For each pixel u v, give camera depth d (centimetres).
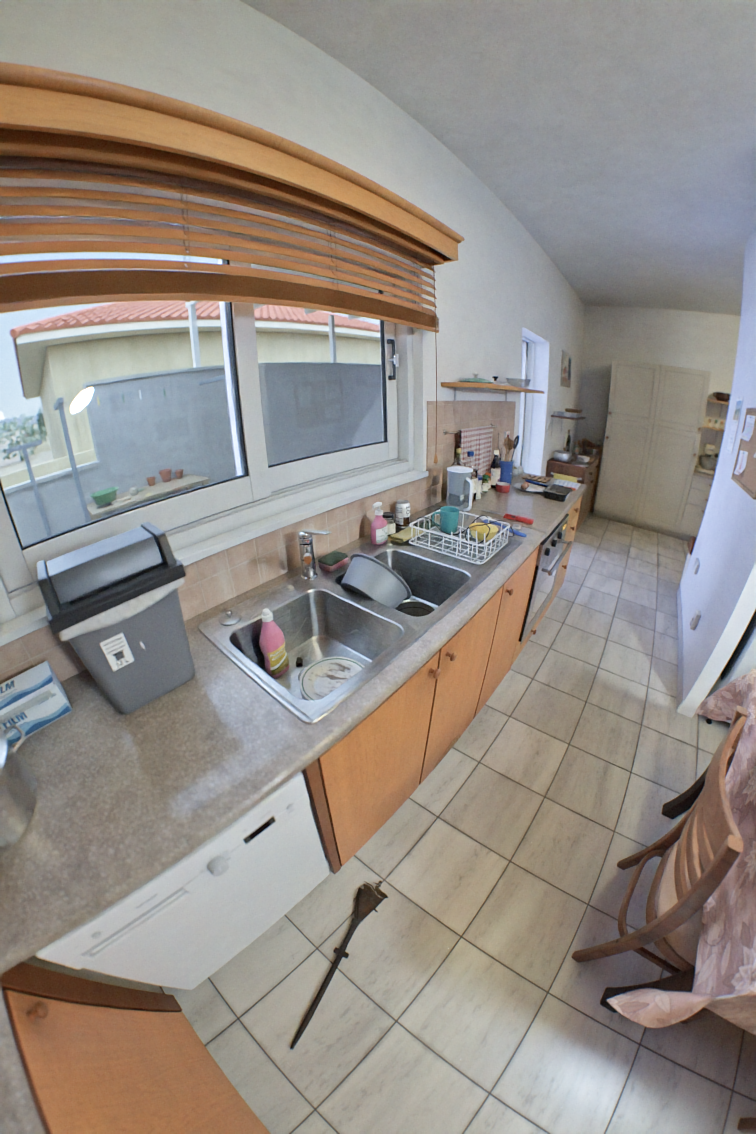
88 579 57.1
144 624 65.8
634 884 68.9
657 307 301.7
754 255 108.5
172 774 56.5
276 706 72.8
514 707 175.1
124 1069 25.0
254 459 113.0
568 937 75.0
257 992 68.6
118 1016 36.1
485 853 109.3
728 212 99.7
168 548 66.6
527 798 127.6
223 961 67.7
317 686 99.1
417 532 150.0
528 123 87.3
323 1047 54.6
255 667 83.5
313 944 83.8
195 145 45.5
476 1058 48.5
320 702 73.3
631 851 95.5
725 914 36.0
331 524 136.9
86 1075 19.1
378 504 137.6
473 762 148.5
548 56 51.2
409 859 111.0
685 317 286.7
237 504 113.5
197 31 37.2
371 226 92.2
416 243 109.6
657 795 112.9
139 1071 26.8
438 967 74.7
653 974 55.7
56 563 57.2
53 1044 19.9
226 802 52.3
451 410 177.0
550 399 312.3
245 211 75.7
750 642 113.2
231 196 64.5
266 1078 45.9
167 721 68.0
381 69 67.3
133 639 64.8
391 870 107.6
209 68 45.1
